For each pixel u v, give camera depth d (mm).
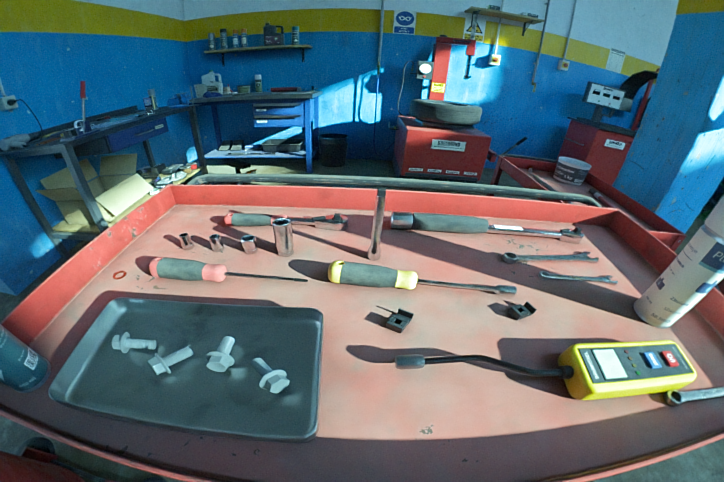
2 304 1087
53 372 213
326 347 281
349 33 2337
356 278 347
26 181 1192
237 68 2587
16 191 1137
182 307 295
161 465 160
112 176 1634
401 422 212
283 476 167
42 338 246
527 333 296
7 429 578
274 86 2727
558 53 2257
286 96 2287
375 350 280
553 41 2180
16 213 1154
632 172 989
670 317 271
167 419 195
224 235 456
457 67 2503
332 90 2749
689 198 821
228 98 2295
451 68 2516
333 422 211
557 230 474
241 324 299
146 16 1703
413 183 563
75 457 578
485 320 315
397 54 2461
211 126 3034
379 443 195
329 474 171
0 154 948
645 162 912
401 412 220
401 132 2471
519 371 237
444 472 171
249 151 2902
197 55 2469
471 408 221
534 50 2278
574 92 2513
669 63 686
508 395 230
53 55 1108
